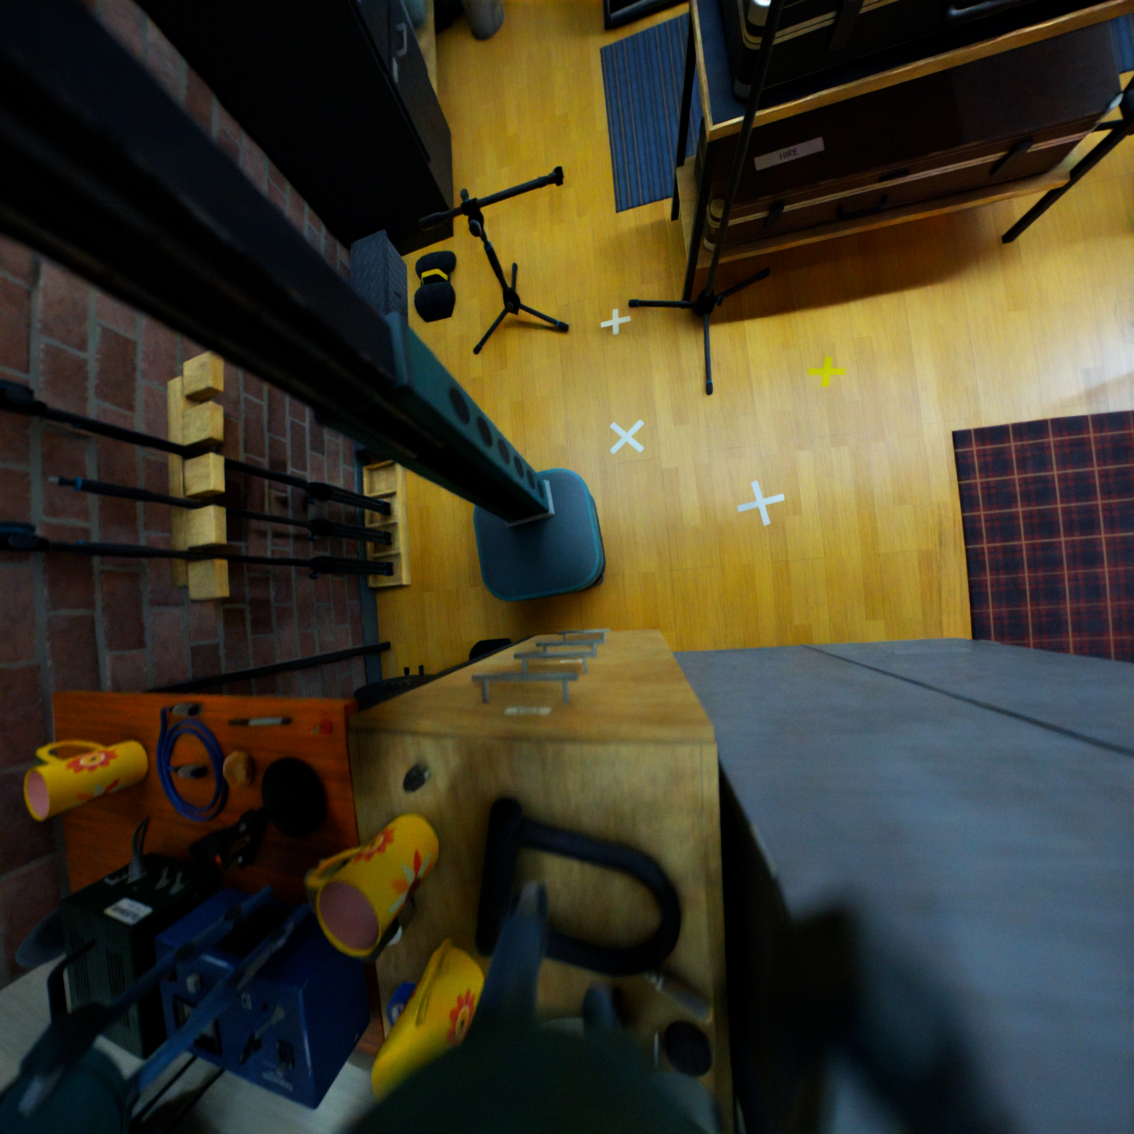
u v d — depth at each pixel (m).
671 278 1.156
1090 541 0.882
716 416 1.129
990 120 0.698
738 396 1.111
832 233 0.892
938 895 0.189
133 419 0.717
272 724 0.428
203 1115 0.359
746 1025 0.298
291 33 0.794
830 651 0.873
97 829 0.539
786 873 0.219
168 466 0.777
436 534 1.382
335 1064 0.340
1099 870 0.191
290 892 0.426
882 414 1.010
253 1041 0.324
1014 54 0.684
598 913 0.326
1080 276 0.880
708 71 0.655
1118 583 0.867
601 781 0.325
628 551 1.204
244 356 0.271
